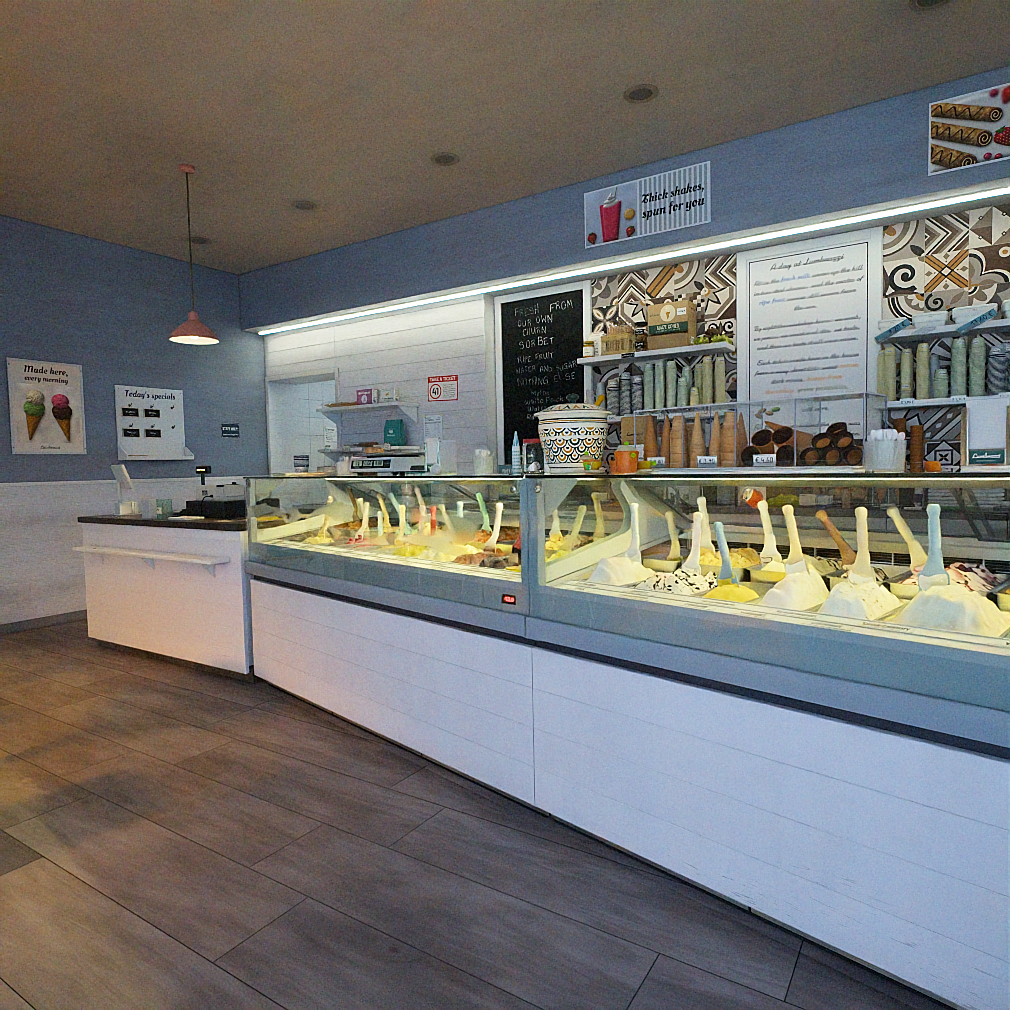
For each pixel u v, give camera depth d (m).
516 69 3.437
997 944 1.366
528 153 4.367
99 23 3.019
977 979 1.394
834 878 1.590
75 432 5.655
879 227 4.208
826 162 3.970
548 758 2.227
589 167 4.593
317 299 6.328
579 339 5.377
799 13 3.050
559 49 3.278
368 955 1.709
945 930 1.431
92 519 4.645
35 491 5.414
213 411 6.716
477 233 5.321
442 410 5.959
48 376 5.481
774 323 4.585
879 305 4.232
